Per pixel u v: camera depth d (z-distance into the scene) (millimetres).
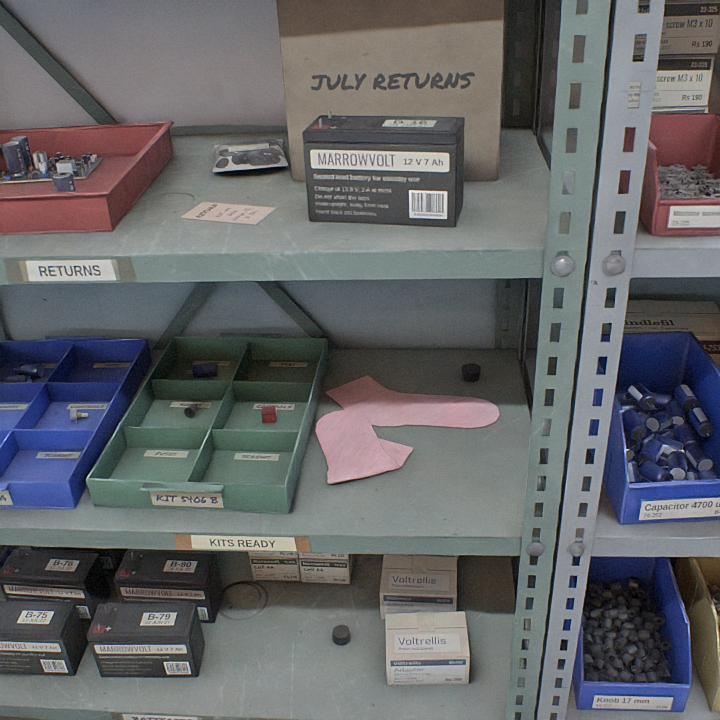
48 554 1307
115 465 1062
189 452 1086
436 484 1012
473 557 1391
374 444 1080
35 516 991
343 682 1182
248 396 1183
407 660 1143
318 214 819
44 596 1280
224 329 1330
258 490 960
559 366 801
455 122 782
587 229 725
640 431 986
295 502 994
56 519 984
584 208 715
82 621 1302
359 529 948
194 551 1434
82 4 1080
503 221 804
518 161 972
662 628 1215
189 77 1122
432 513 966
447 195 778
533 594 967
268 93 1127
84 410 1186
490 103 869
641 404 1045
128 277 786
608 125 676
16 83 1142
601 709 1117
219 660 1225
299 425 1129
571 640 1005
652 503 912
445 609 1255
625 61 649
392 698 1154
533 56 1063
